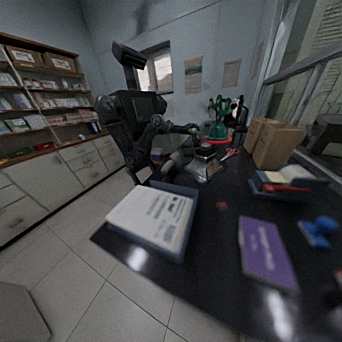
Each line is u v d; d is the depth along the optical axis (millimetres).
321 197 268
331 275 144
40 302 679
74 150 1512
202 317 607
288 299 131
